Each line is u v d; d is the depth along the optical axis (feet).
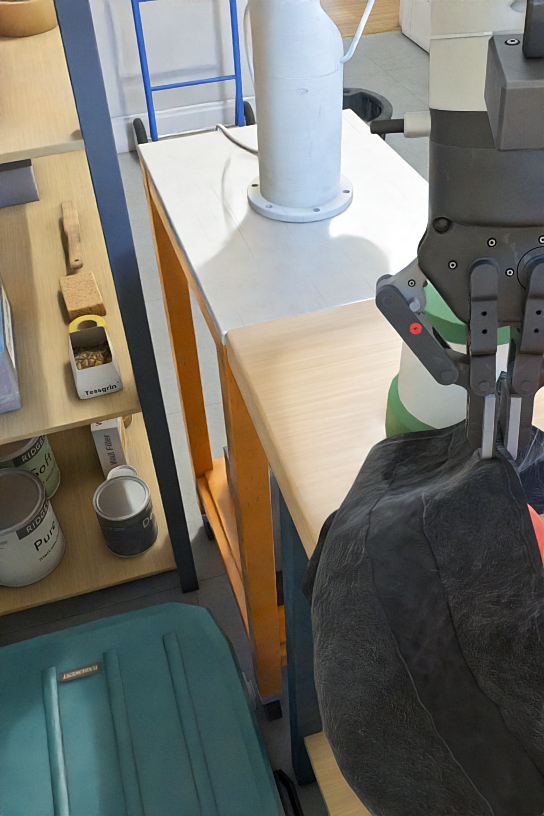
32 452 4.733
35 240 4.879
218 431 5.920
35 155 2.711
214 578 4.922
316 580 1.350
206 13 8.965
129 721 3.334
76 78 2.571
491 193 0.981
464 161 0.988
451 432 1.503
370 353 1.971
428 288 1.397
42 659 3.570
